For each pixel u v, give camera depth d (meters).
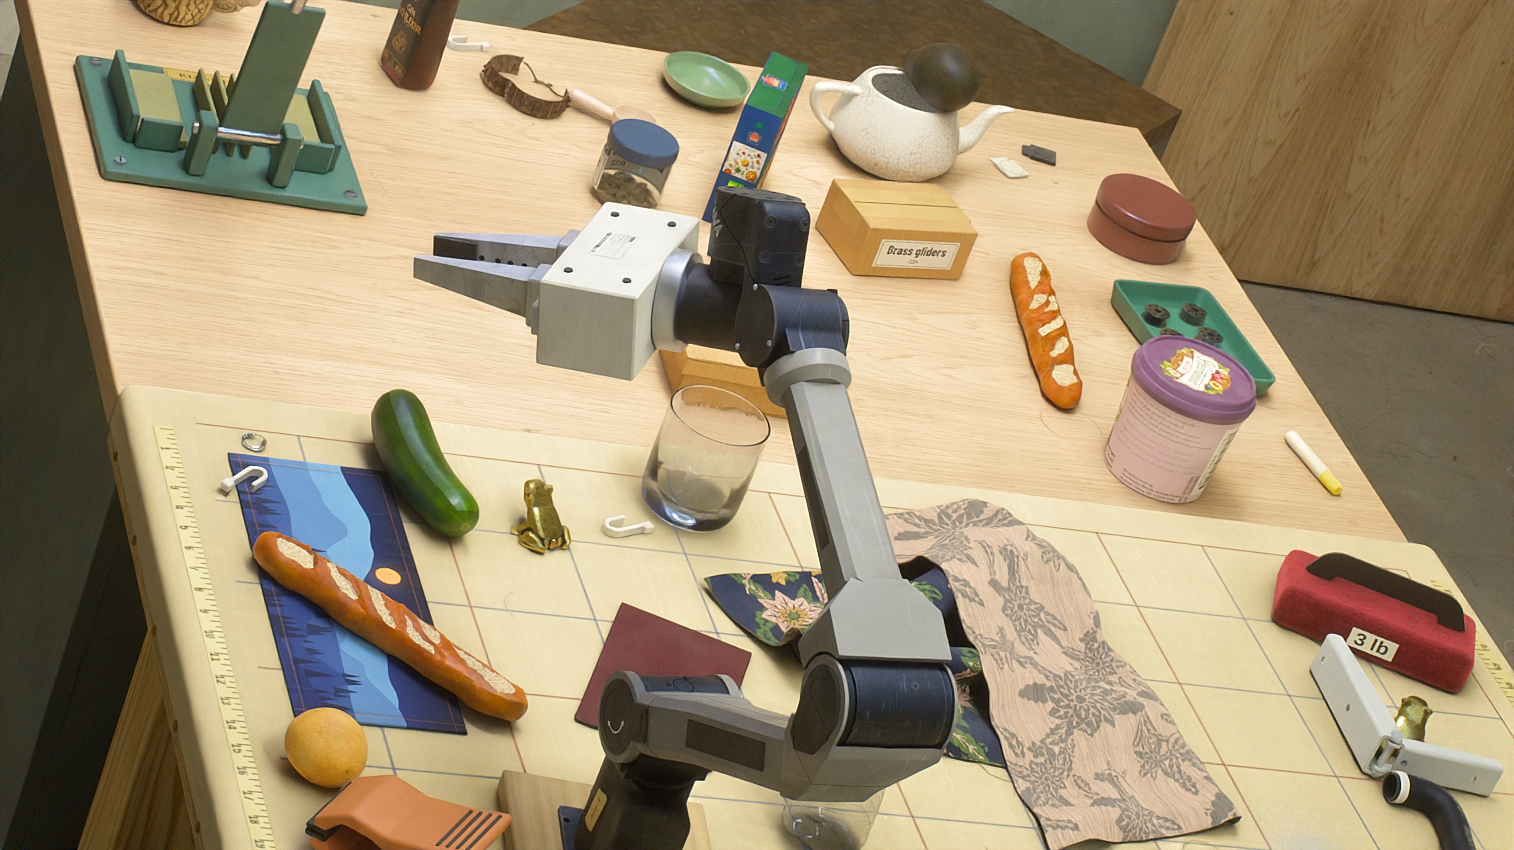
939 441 3.537
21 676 3.455
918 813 3.011
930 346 3.680
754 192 2.723
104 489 3.284
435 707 2.937
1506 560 5.475
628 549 3.200
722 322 2.706
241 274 3.423
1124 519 3.477
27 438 3.563
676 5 5.133
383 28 3.898
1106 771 3.115
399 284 3.488
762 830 2.934
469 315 3.479
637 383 3.466
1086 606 3.288
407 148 3.704
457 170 3.696
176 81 3.656
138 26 3.750
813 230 3.807
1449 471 5.646
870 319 3.690
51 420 3.489
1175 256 3.974
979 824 3.023
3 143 3.831
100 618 3.323
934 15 5.348
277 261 3.459
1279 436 3.735
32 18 3.706
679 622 3.133
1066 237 3.955
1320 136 5.838
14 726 3.453
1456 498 5.584
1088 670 3.236
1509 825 3.245
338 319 3.407
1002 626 3.210
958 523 3.371
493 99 3.839
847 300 3.708
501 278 2.740
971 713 3.141
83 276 3.371
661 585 3.170
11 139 3.801
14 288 3.698
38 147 3.690
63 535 3.390
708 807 2.938
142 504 3.074
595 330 2.691
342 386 3.318
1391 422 5.720
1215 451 3.544
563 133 3.823
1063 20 5.805
